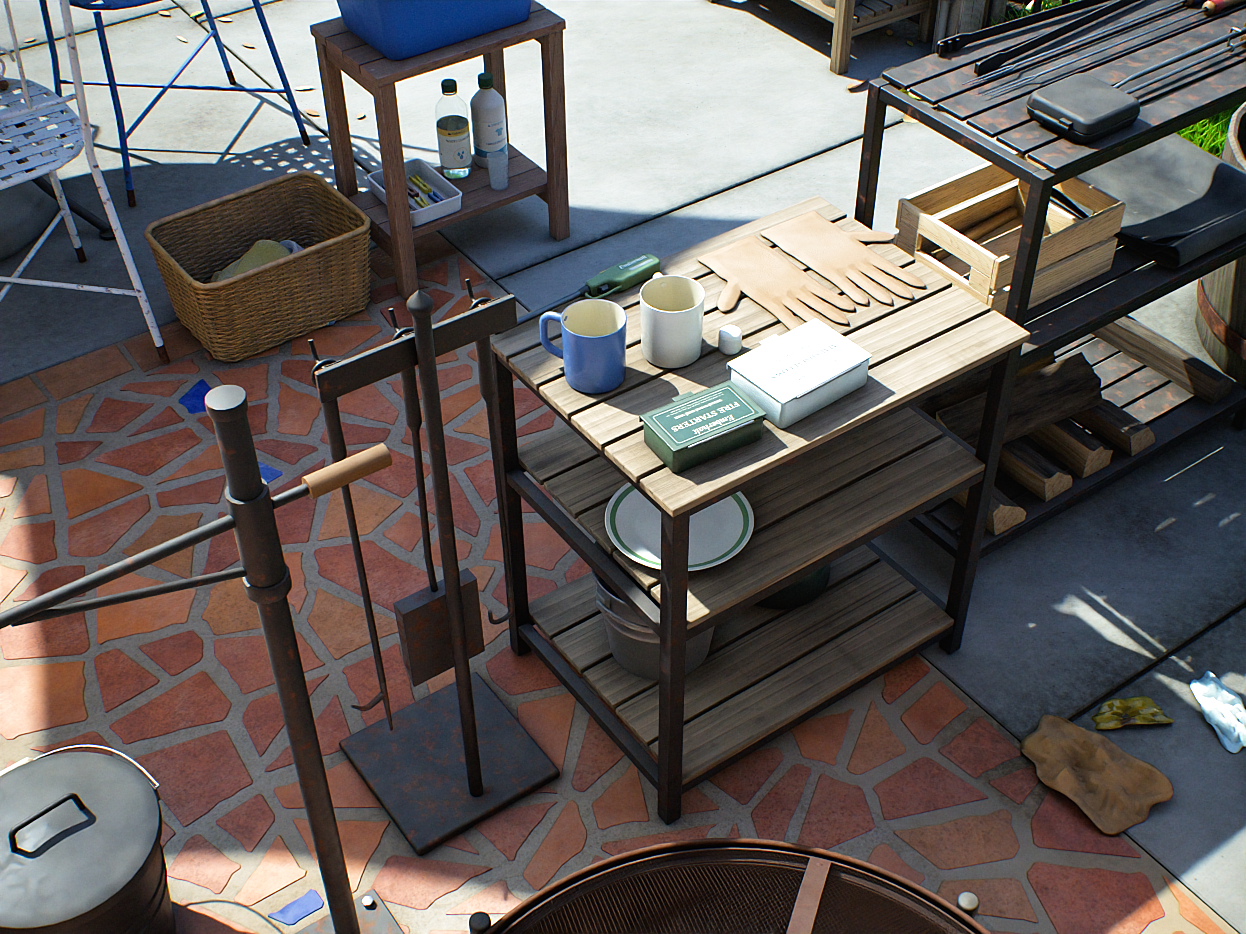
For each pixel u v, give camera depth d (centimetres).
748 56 397.4
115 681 238.8
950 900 208.7
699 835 216.9
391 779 222.5
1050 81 219.2
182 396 292.4
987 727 231.2
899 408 194.5
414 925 206.4
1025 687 237.1
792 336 194.0
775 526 206.1
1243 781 223.4
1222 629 246.0
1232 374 293.3
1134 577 254.8
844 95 381.3
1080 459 258.4
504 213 340.8
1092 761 223.2
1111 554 258.9
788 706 223.9
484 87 319.9
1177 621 247.3
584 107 377.3
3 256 326.7
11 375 297.4
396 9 278.9
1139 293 233.4
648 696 225.4
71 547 261.3
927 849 214.9
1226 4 235.3
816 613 237.8
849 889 186.2
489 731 229.0
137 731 231.4
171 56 399.1
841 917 169.3
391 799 219.8
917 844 215.5
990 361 201.3
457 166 324.7
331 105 307.9
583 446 218.7
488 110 320.9
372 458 154.7
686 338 193.4
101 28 319.5
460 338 171.8
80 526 265.3
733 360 190.5
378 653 197.2
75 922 179.2
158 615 249.3
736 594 196.6
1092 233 229.1
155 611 250.0
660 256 327.5
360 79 291.6
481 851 215.2
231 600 251.8
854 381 191.5
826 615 237.5
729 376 195.3
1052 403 258.9
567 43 403.6
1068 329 226.5
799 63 394.3
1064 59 224.3
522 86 385.7
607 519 204.8
